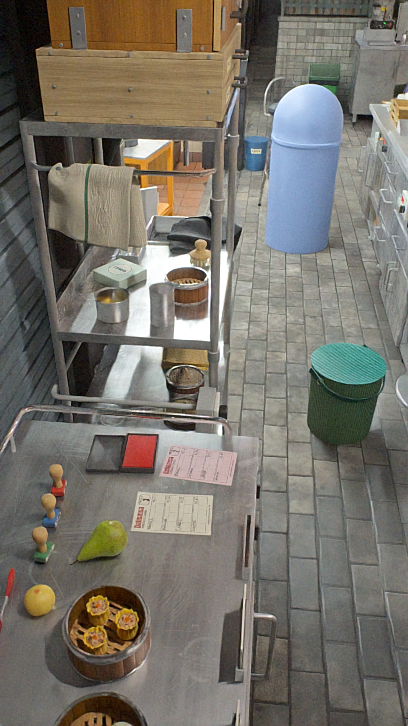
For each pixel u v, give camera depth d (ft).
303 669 5.982
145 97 4.177
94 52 4.054
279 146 13.138
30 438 4.451
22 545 3.653
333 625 6.375
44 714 2.848
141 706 2.882
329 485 8.039
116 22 3.988
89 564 3.544
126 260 6.418
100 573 3.494
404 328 10.090
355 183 18.549
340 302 12.242
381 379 8.289
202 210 16.495
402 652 6.130
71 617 3.094
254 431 8.932
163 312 5.296
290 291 12.624
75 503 3.933
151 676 3.002
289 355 10.617
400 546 7.230
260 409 9.367
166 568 3.526
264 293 12.531
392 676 5.929
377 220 14.112
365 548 7.197
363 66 23.487
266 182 18.542
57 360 5.491
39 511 3.874
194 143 19.877
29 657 3.076
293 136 12.795
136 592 3.175
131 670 2.994
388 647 6.176
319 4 24.568
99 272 6.036
